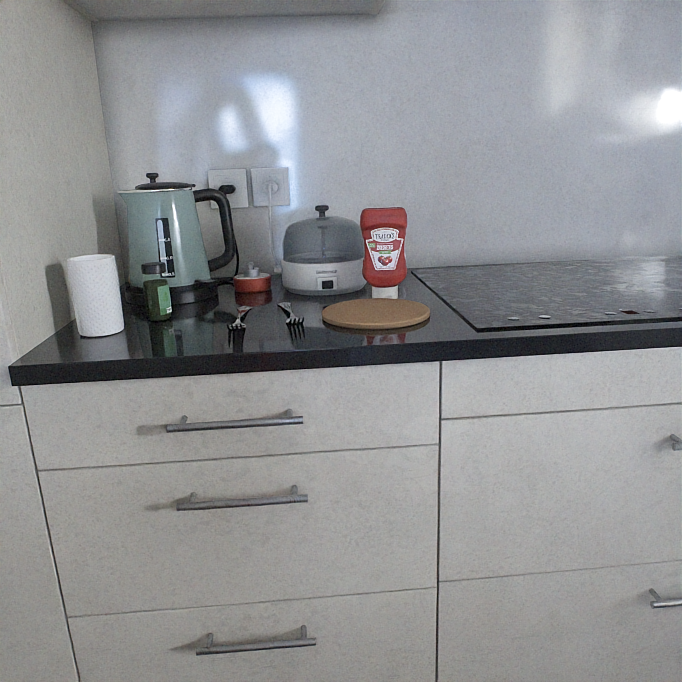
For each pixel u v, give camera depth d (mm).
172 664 998
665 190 1445
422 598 1001
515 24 1316
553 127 1383
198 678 1010
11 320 839
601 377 914
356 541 960
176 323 1009
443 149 1378
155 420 877
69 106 1103
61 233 1034
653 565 1021
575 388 916
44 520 908
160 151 1330
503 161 1396
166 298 1016
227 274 1418
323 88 1321
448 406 907
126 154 1327
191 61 1285
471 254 1451
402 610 1004
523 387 909
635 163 1421
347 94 1329
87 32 1225
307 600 984
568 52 1341
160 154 1332
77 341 924
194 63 1287
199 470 904
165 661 995
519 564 997
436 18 1300
